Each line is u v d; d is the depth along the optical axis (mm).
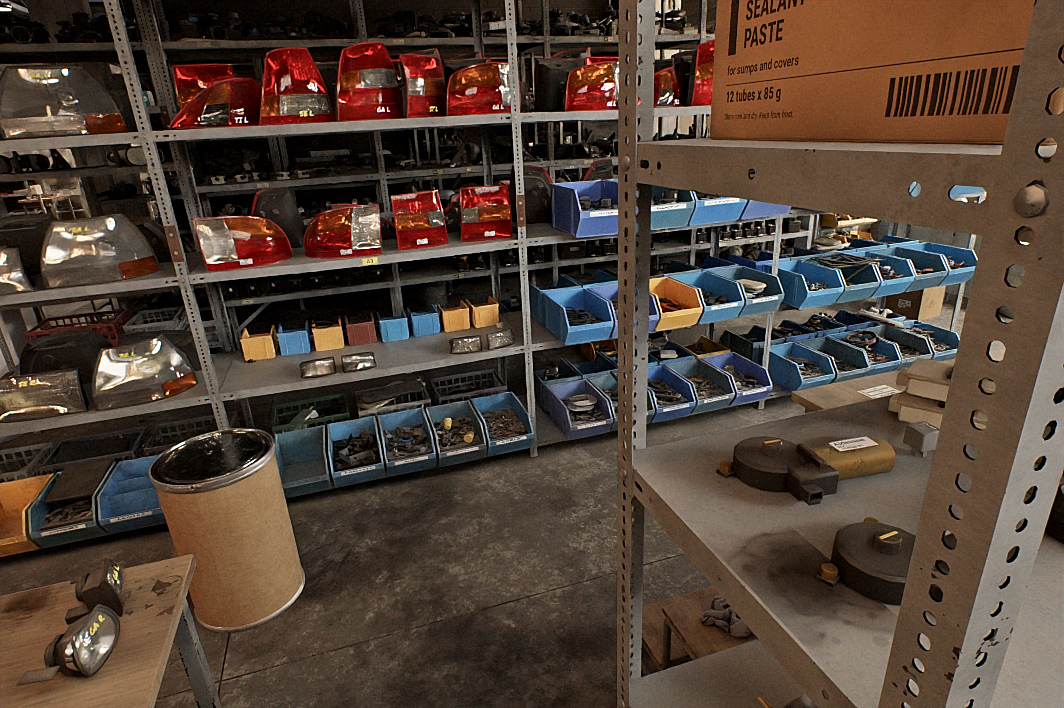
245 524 2193
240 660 2176
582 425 3271
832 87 455
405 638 2231
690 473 734
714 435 817
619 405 757
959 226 310
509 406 3534
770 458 699
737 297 3347
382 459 3002
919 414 808
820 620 514
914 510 645
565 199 2985
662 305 3366
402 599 2417
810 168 399
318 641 2239
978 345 307
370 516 2950
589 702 1948
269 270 2646
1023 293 283
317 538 2810
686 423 3672
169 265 2780
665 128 8701
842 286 3452
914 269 3615
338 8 7574
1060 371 287
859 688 452
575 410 3380
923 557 359
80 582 1301
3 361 4014
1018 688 445
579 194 3220
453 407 3412
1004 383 298
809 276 3683
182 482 2090
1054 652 472
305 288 4273
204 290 6380
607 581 2453
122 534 2916
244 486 2159
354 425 3283
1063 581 541
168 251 2825
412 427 3337
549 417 3620
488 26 4010
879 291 3589
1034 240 275
